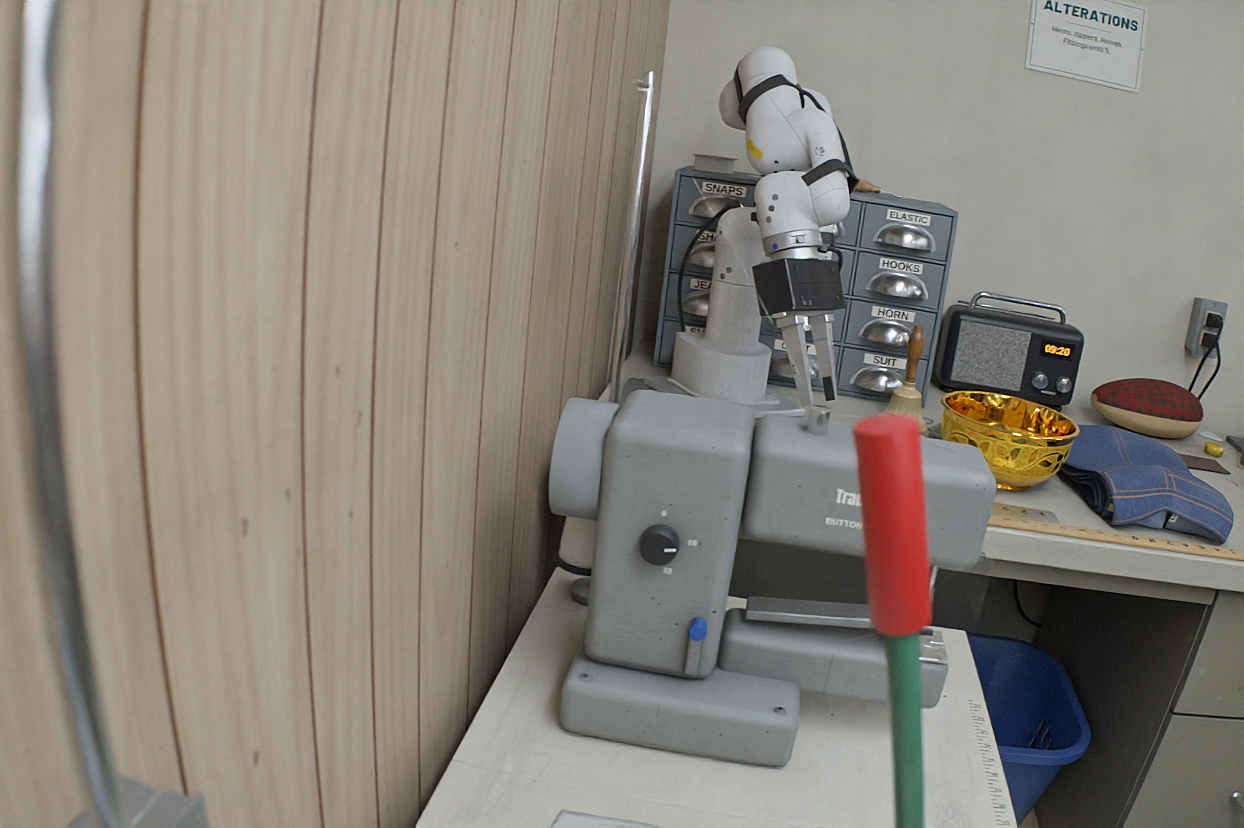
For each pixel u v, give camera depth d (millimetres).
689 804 800
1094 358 1705
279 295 479
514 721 891
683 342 1457
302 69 454
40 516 189
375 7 520
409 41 579
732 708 849
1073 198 1626
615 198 1423
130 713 383
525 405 1068
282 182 460
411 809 838
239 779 495
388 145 582
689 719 850
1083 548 1086
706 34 1657
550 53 921
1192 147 1551
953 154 1645
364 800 708
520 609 1203
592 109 1160
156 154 350
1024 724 1665
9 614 297
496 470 985
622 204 1494
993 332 1623
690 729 853
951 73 1602
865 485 397
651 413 853
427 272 695
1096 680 1478
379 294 613
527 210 942
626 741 870
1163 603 1274
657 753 867
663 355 1619
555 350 1178
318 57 469
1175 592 1121
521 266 956
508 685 947
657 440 815
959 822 792
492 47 743
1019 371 1634
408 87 594
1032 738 1614
